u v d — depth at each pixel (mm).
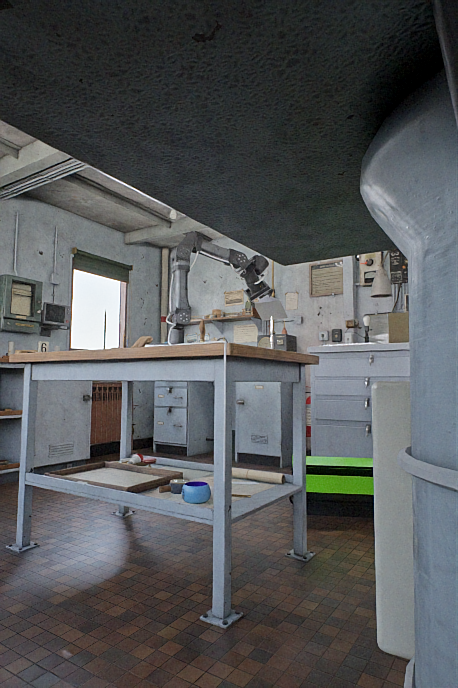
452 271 184
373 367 2939
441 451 186
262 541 2069
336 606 1469
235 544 2028
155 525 2289
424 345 202
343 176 274
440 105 166
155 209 4212
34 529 2212
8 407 3532
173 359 1572
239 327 4775
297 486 1902
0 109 209
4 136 2978
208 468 2210
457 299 181
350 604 1484
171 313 1767
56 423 3504
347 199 308
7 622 1356
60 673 1120
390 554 311
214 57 175
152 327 5203
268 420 3957
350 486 2322
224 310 4905
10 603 1472
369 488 2309
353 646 1246
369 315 4023
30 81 189
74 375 1859
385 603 311
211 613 1403
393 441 316
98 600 1497
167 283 5332
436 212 189
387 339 3919
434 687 186
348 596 1539
